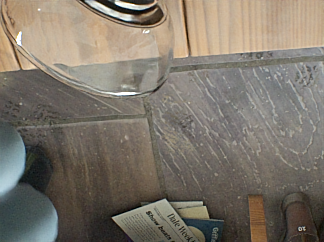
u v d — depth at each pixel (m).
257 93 1.359
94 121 1.458
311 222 1.492
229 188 1.581
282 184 1.556
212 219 1.647
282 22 0.407
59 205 1.680
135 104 1.408
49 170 1.494
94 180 1.599
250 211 1.535
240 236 1.713
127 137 1.482
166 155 1.515
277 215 1.639
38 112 1.450
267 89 1.349
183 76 1.342
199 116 1.419
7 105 1.442
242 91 1.359
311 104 1.369
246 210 1.636
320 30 0.409
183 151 1.501
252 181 1.556
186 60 1.313
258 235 1.462
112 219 1.705
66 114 1.447
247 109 1.393
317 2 0.395
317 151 1.467
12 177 0.098
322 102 1.363
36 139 1.512
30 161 1.454
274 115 1.399
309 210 1.535
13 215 0.109
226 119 1.419
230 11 0.404
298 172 1.521
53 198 1.661
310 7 0.398
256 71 1.318
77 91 1.395
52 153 1.542
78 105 1.424
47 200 0.117
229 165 1.523
